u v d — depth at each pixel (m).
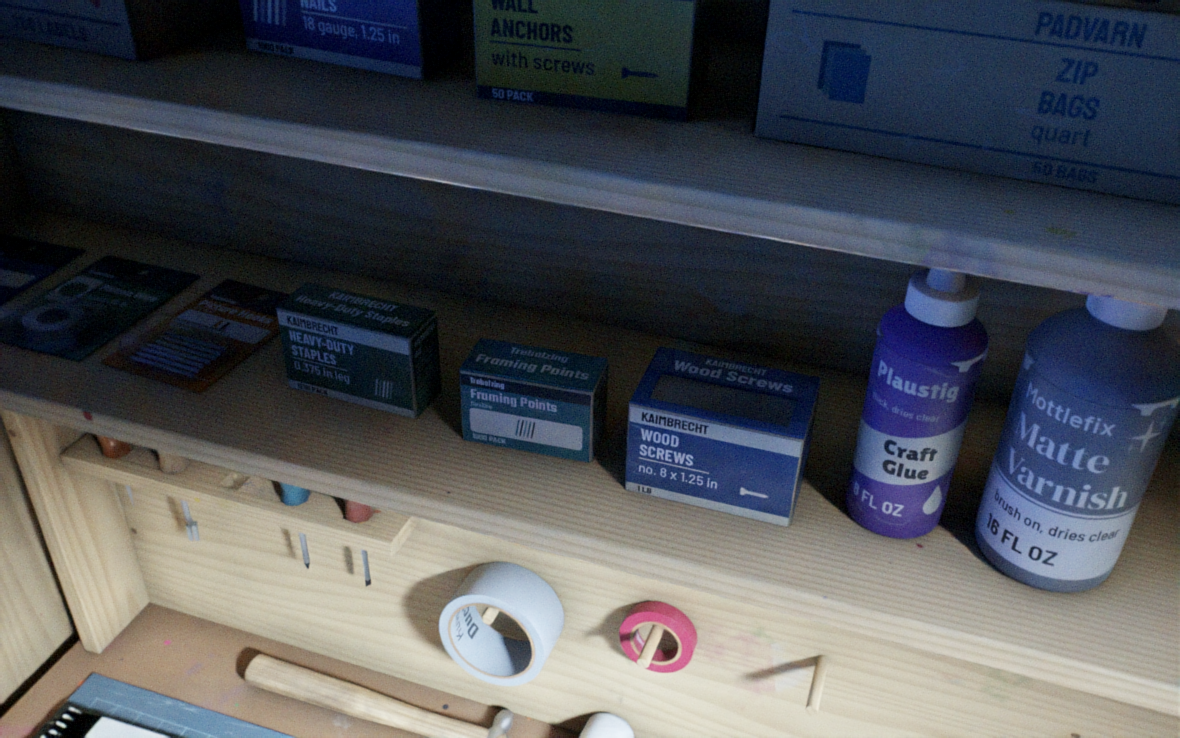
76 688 1.041
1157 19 0.409
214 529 1.032
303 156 0.497
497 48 0.504
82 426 0.659
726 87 0.549
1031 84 0.437
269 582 1.049
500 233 0.745
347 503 0.890
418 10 0.523
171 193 0.823
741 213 0.441
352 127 0.486
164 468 0.942
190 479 0.938
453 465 0.618
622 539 0.570
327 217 0.786
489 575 0.906
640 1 0.478
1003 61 0.436
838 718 0.892
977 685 0.824
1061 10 0.419
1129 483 0.504
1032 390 0.506
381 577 0.989
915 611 0.534
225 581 1.072
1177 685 0.499
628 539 0.571
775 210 0.435
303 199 0.785
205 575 1.078
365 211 0.772
